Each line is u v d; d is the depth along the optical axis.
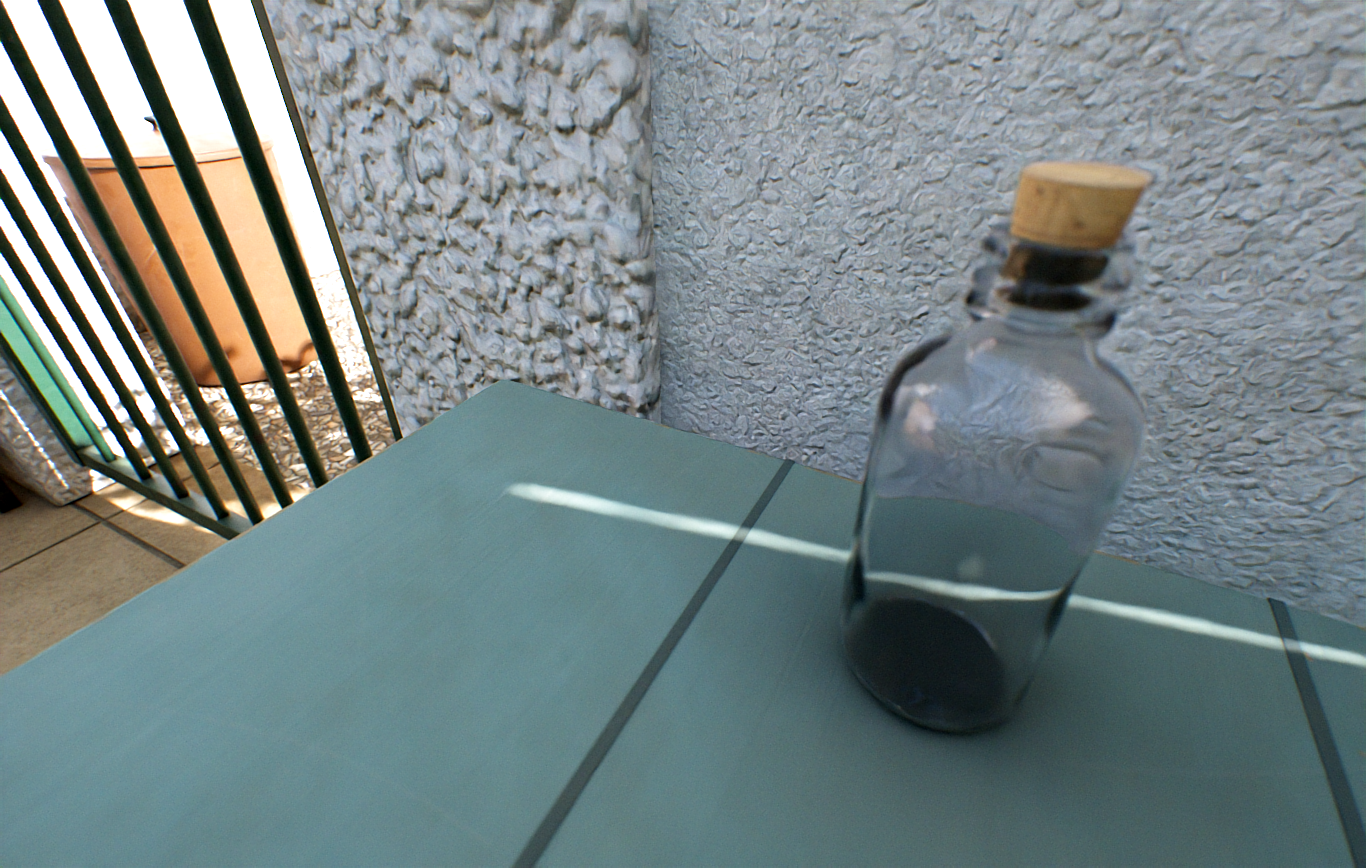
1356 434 0.188
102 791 0.116
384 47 0.271
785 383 0.273
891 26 0.192
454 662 0.138
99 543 0.945
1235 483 0.210
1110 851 0.107
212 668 0.138
